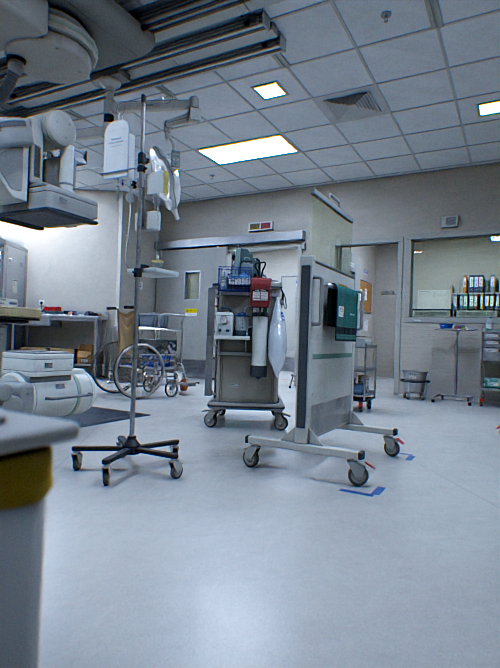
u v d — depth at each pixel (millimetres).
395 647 1134
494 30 3621
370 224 6921
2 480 350
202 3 3274
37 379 3173
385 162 6294
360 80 4351
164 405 4879
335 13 3482
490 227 6197
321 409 2670
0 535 355
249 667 1048
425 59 4007
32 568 380
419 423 4319
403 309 6676
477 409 5419
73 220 3328
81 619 1202
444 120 5075
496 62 4023
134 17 3487
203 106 4937
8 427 372
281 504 2075
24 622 375
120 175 2563
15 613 368
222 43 3704
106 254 7926
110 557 1535
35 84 4603
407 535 1792
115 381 5108
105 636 1138
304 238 7348
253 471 2572
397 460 2927
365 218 6958
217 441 3280
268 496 2174
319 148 5908
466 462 2942
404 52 3919
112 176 2590
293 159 6290
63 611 1234
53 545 1608
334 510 2025
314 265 2520
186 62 4047
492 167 6205
